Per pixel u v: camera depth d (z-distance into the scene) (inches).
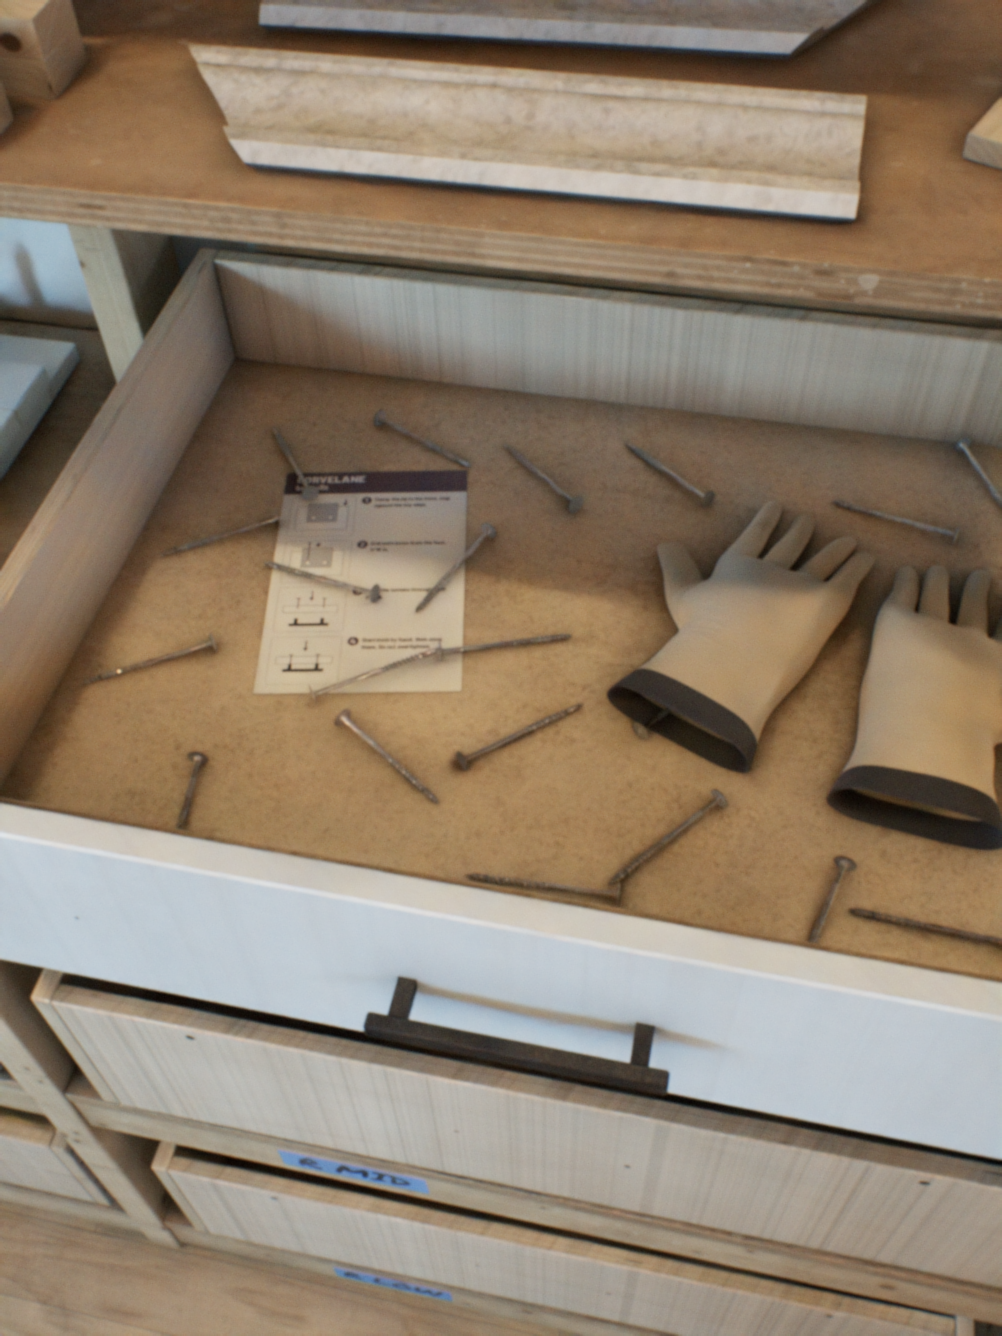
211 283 40.49
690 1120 34.12
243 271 40.37
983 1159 40.31
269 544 37.68
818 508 37.92
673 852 30.82
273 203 21.82
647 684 32.19
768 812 31.44
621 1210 40.40
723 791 31.86
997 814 29.89
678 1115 34.21
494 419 40.85
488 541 37.49
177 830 27.23
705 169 21.06
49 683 34.18
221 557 37.41
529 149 22.17
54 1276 57.09
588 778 32.22
